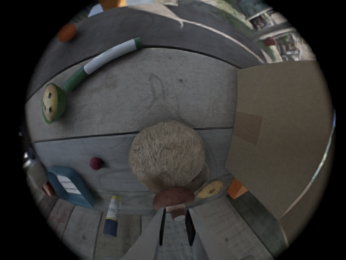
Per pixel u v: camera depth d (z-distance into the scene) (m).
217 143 0.176
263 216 0.143
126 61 0.091
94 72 0.080
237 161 0.165
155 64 0.104
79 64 0.063
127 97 0.111
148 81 0.111
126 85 0.104
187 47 0.103
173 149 0.093
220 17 0.568
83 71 0.062
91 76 0.081
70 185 0.109
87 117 0.099
